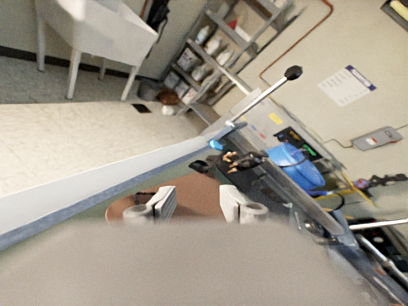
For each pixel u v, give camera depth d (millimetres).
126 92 1570
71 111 1213
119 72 1880
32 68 1254
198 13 1740
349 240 401
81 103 1322
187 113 2449
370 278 492
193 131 2187
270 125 1581
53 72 1358
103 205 166
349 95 1728
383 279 474
